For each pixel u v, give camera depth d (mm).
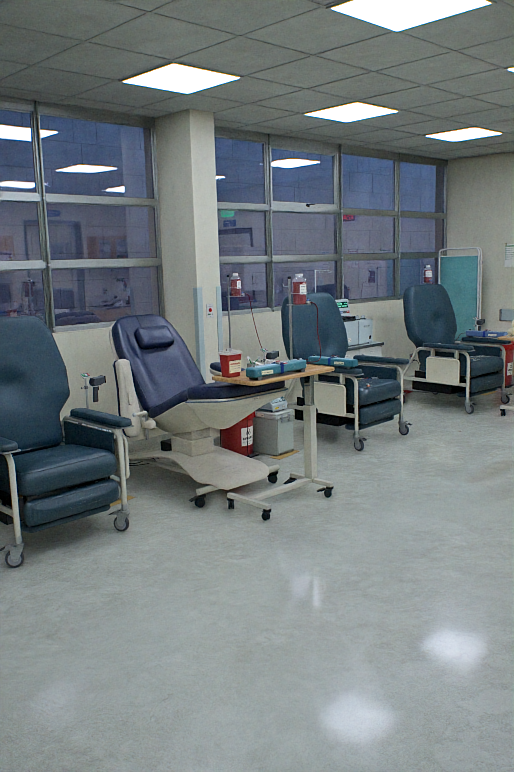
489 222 8969
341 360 6009
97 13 3540
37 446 4502
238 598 3464
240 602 3422
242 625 3204
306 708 2593
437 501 4759
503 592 3442
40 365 4575
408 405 7901
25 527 3976
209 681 2780
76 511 4078
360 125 6701
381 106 5861
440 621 3186
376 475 5373
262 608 3356
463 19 3792
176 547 4114
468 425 6879
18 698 2704
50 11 3491
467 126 6910
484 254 9076
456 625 3147
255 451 6127
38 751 2402
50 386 4602
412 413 7487
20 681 2816
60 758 2365
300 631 3137
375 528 4314
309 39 4063
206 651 2997
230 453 5350
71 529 4447
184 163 5891
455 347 7336
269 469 5192
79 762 2343
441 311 8013
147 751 2387
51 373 4622
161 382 5347
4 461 3917
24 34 3817
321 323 6629
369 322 7698
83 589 3610
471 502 4719
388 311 8642
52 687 2769
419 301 7791
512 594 3419
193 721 2538
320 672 2818
